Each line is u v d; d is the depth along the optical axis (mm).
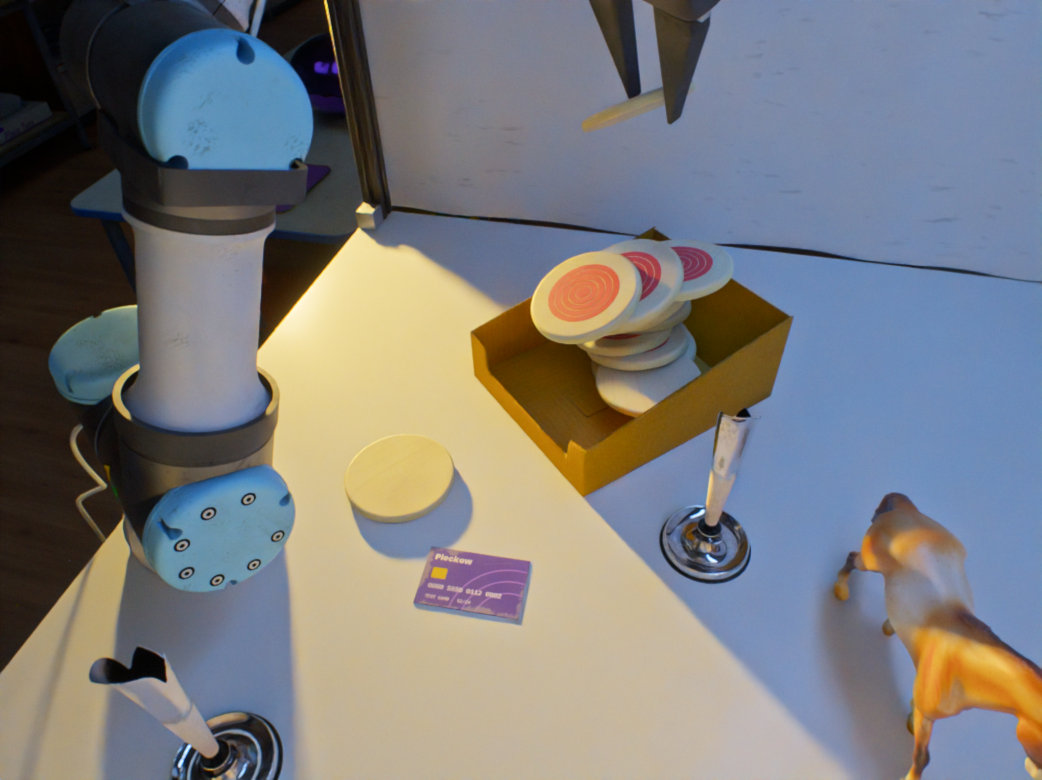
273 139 322
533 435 676
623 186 921
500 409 720
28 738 488
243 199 326
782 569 571
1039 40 696
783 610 544
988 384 722
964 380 728
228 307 369
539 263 917
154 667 393
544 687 506
